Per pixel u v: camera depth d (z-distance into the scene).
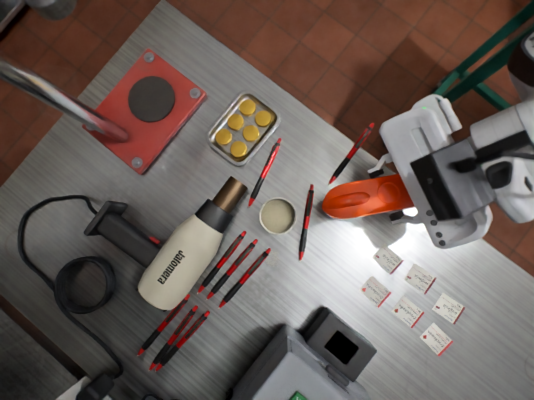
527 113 0.320
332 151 0.563
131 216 0.567
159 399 0.519
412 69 1.470
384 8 1.501
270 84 0.578
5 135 1.520
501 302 0.529
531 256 1.376
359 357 0.489
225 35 1.521
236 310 0.545
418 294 0.536
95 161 0.579
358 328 0.535
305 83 1.484
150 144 0.563
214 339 0.542
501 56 0.692
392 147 0.434
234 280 0.550
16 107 1.531
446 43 1.474
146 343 0.535
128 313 0.552
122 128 0.551
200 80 0.584
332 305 0.540
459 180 0.277
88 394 0.438
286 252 0.550
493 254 0.536
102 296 0.556
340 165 0.550
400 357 0.528
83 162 0.579
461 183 0.277
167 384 0.539
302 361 0.406
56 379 0.497
